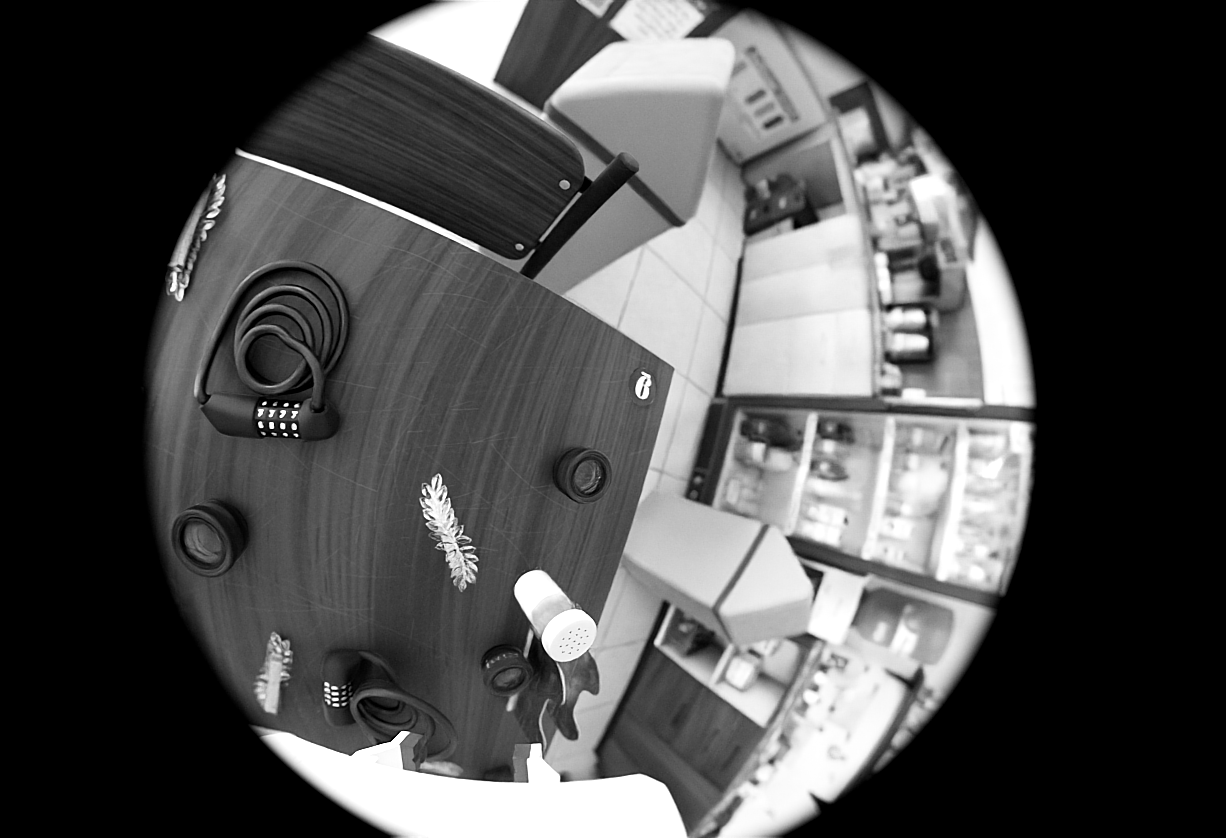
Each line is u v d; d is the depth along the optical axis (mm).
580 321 273
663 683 1273
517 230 267
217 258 102
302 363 135
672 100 286
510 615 255
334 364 160
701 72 254
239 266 113
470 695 232
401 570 199
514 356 241
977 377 776
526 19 498
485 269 219
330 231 148
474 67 711
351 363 172
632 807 61
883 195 1028
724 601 756
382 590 190
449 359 212
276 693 122
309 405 137
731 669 1141
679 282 1424
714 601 776
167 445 93
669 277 1380
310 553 159
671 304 1398
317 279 149
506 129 160
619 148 401
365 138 153
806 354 1163
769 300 1406
